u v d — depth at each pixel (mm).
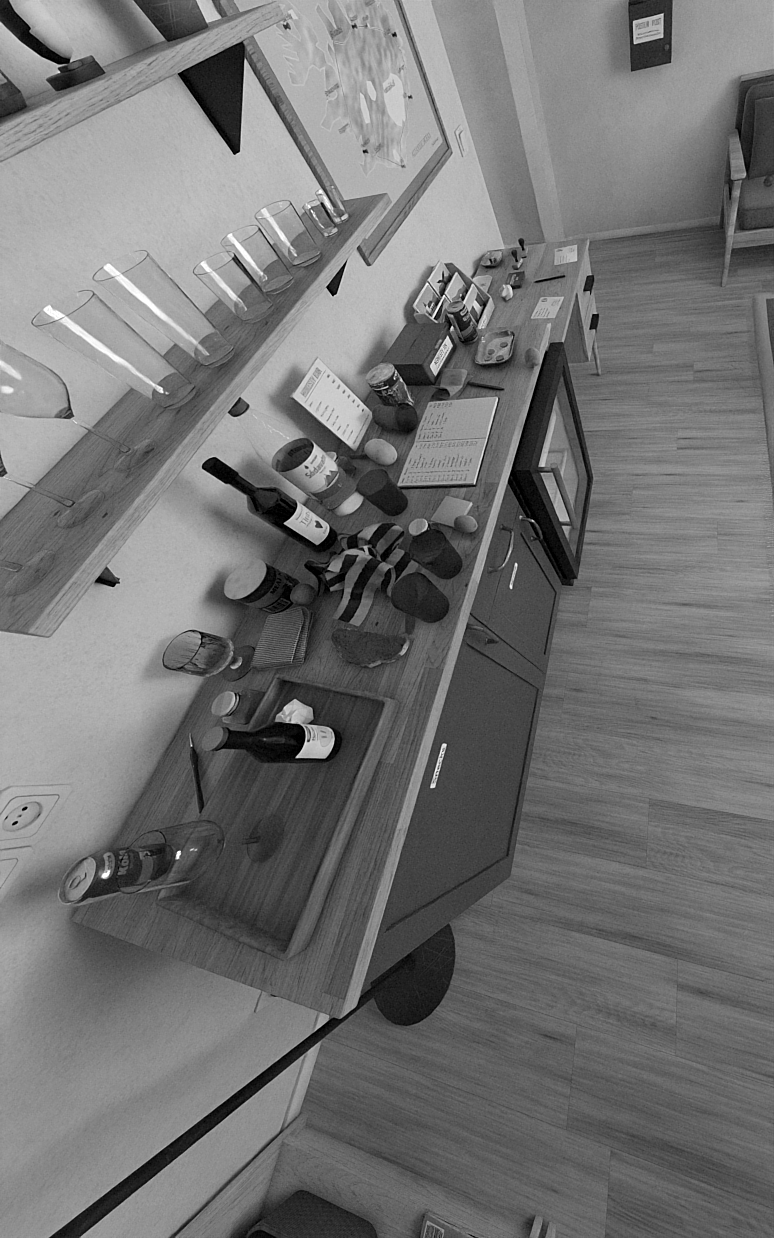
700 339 2491
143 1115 790
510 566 1130
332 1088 1148
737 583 1677
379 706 754
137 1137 782
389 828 654
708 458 2025
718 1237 920
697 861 1256
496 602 1047
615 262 3120
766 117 2362
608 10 2313
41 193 614
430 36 1515
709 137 2715
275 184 965
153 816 731
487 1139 1052
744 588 1661
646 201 3074
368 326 1275
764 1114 994
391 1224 955
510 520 1115
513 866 1332
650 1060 1070
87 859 606
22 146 471
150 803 743
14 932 619
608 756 1443
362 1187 991
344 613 827
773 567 1684
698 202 3034
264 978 586
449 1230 928
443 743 835
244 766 738
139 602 749
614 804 1368
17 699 612
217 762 760
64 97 502
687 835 1292
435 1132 1073
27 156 599
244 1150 994
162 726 792
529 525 1268
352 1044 1186
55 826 657
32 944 638
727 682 1496
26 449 610
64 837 667
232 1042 953
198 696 838
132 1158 775
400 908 716
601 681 1577
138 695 754
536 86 2595
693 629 1614
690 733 1434
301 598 873
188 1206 876
